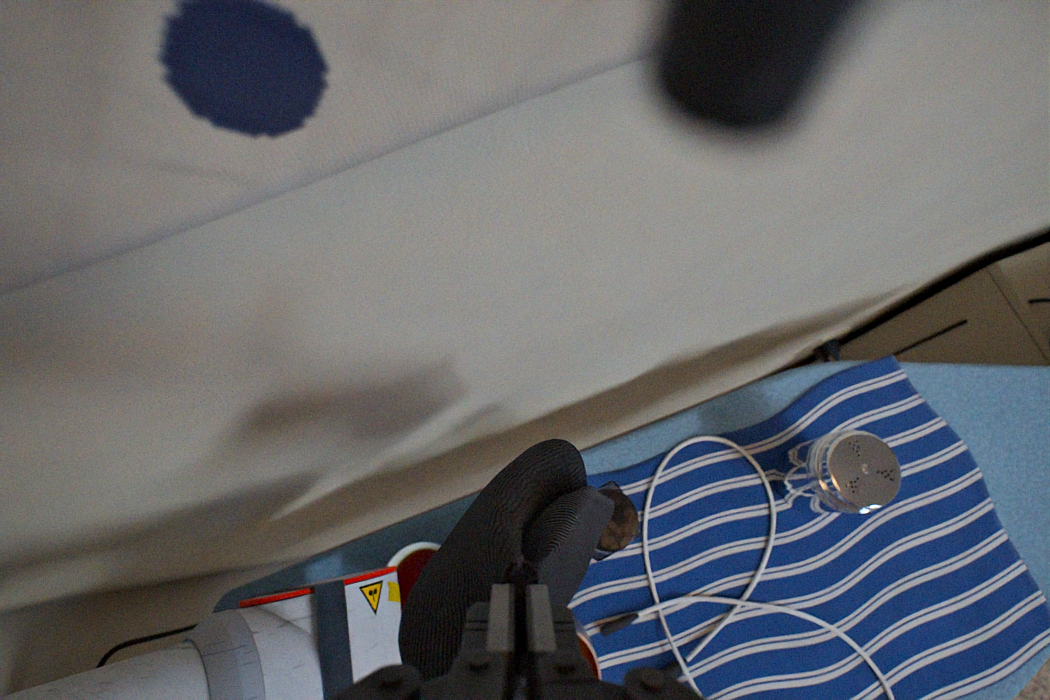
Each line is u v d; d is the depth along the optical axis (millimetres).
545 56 125
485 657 116
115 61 88
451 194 187
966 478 564
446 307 272
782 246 390
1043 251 795
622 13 123
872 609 533
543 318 342
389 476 669
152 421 266
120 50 87
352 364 295
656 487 573
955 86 256
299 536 881
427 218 195
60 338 180
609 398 747
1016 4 211
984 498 558
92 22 82
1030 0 212
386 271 219
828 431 583
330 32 98
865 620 531
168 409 261
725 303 487
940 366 600
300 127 114
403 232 198
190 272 174
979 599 533
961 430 578
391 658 374
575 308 347
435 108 126
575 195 219
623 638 534
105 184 108
